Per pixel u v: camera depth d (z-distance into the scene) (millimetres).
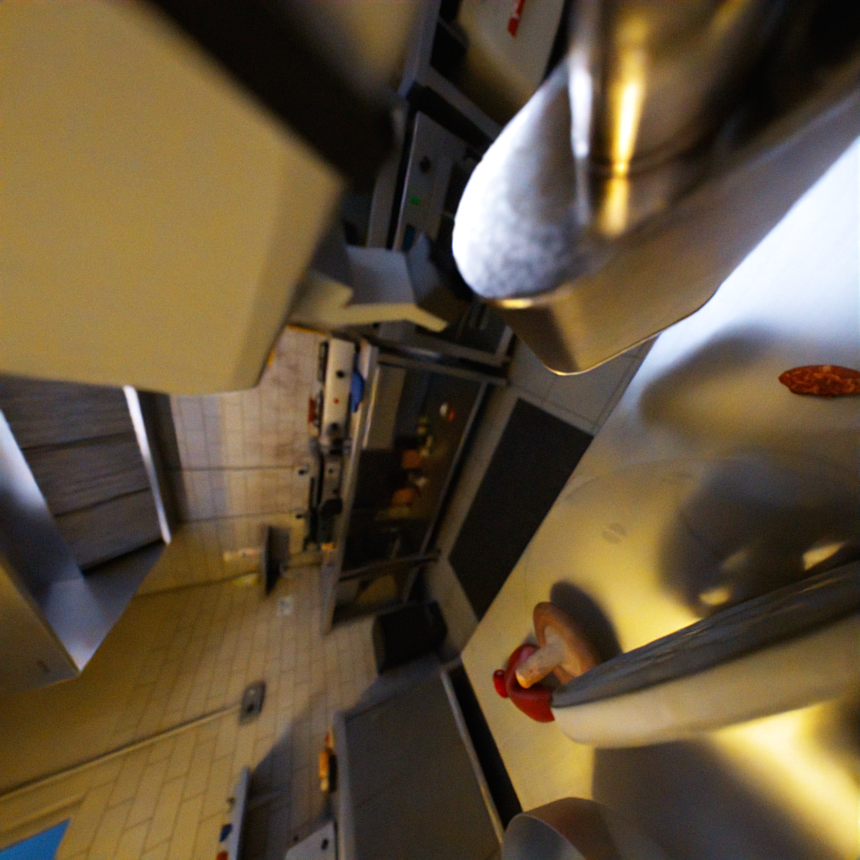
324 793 1385
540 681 265
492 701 326
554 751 248
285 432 1774
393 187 869
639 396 200
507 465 1510
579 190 53
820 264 132
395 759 1316
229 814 1260
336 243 58
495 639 327
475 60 840
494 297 65
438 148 869
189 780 1312
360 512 2358
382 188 859
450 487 2083
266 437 1738
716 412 162
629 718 68
